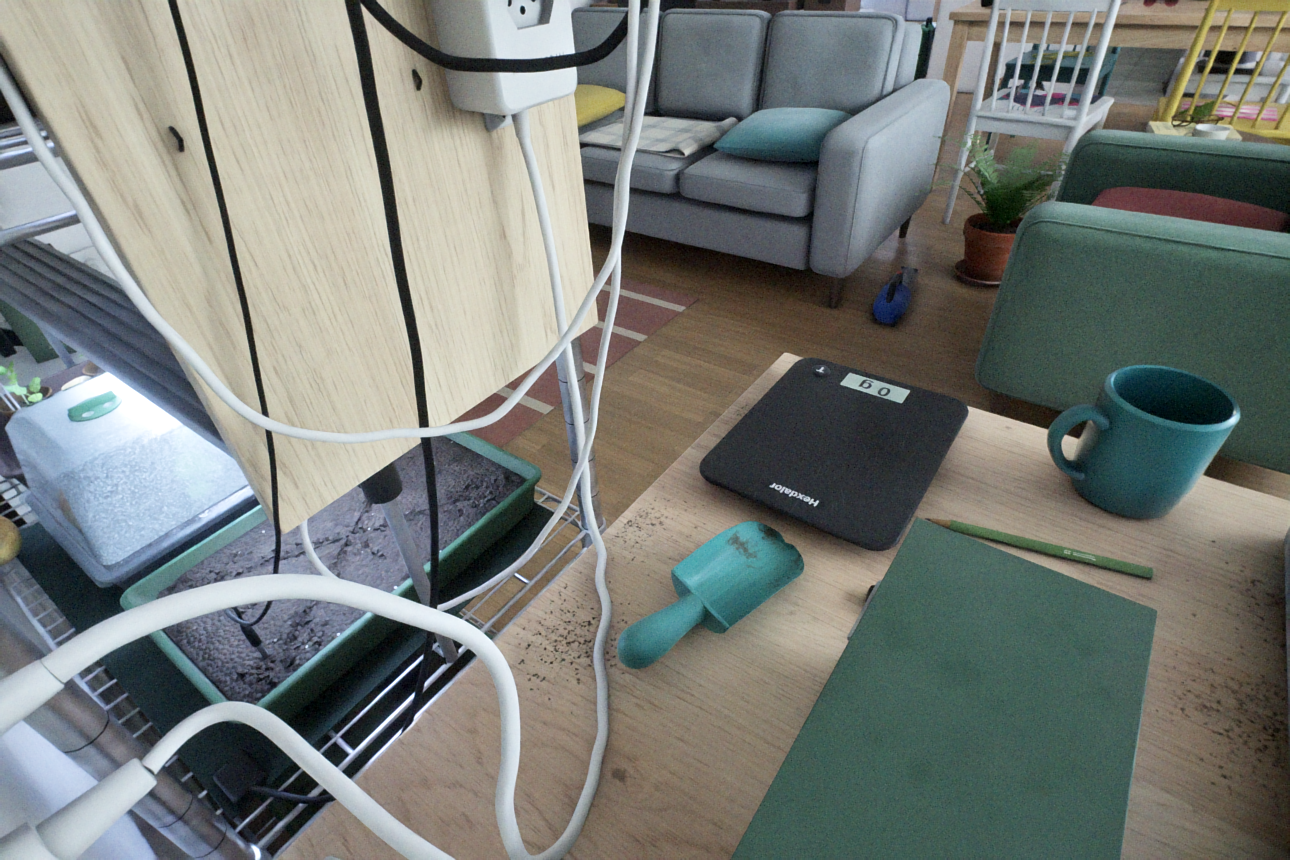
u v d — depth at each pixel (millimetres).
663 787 373
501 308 477
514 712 248
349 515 709
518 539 728
